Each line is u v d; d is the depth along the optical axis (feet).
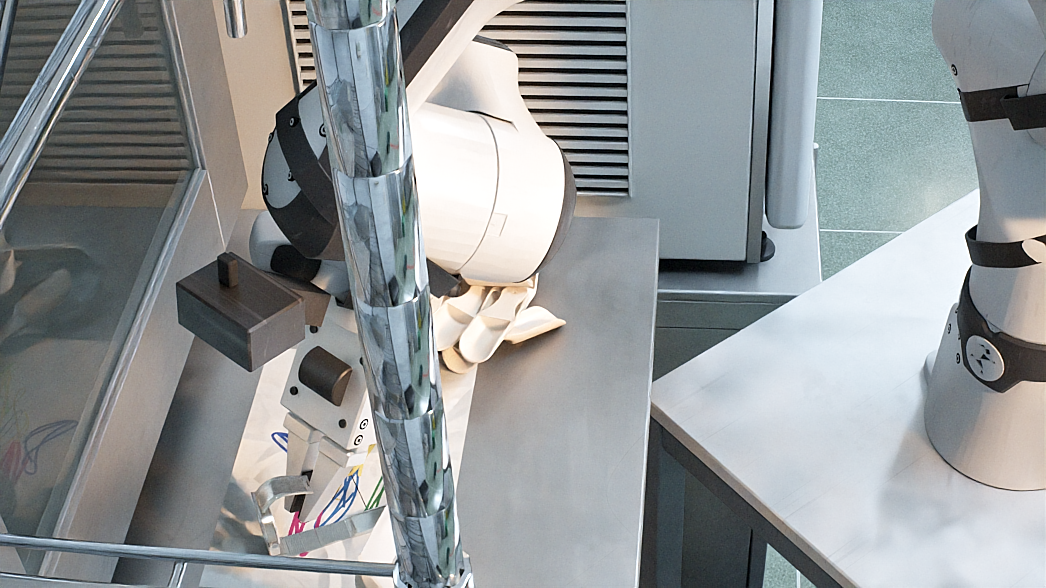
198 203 3.962
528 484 3.682
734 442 3.996
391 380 1.648
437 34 2.631
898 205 9.070
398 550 1.859
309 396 3.412
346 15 1.353
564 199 2.968
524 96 4.401
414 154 2.803
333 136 1.454
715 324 4.808
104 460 3.336
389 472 1.758
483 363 3.994
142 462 3.581
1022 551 3.659
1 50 0.618
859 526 3.760
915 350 4.202
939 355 3.996
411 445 1.713
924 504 3.796
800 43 4.202
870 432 3.989
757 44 4.205
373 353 1.629
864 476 3.879
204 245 4.023
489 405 3.882
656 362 4.946
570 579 3.464
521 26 4.248
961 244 4.517
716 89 4.317
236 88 4.488
